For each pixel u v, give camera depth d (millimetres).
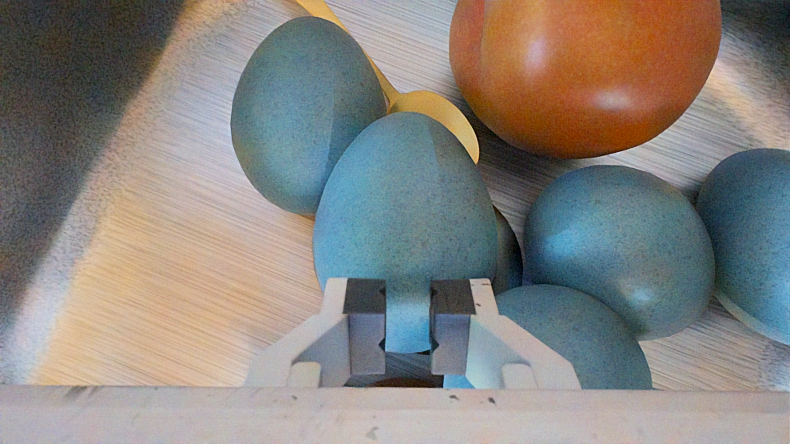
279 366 103
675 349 221
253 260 229
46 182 211
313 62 184
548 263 178
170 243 230
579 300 154
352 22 244
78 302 226
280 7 244
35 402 85
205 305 227
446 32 242
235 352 224
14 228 205
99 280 227
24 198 205
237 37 243
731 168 199
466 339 124
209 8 238
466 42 186
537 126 170
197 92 239
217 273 229
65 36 196
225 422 81
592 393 88
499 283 226
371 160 158
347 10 244
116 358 223
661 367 220
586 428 81
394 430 80
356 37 243
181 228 231
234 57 241
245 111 185
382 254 146
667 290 167
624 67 151
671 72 155
